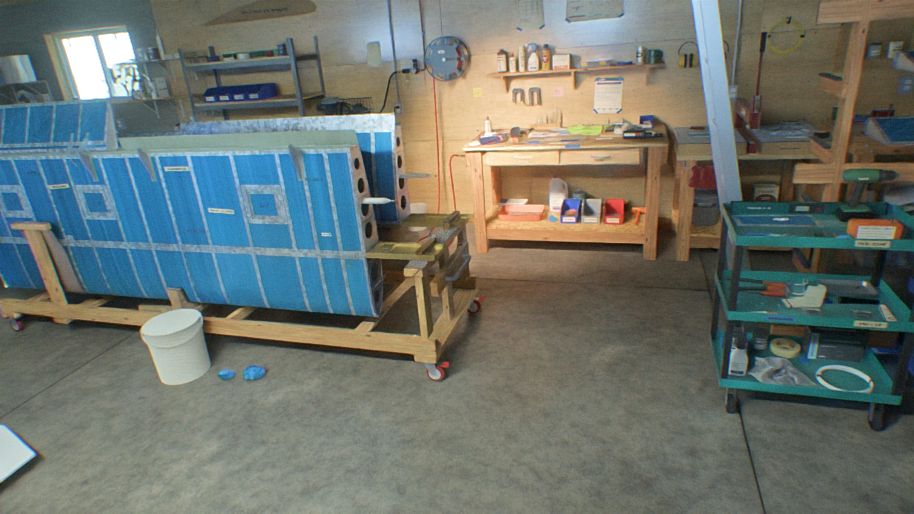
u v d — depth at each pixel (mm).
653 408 2623
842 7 2257
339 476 2386
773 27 3953
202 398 3015
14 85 6470
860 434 2352
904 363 2209
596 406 2672
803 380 2436
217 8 5310
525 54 4612
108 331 3865
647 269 4056
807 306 2377
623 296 3697
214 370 3271
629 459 2335
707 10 2359
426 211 5261
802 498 2076
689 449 2358
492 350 3216
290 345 3469
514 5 4496
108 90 6206
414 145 5217
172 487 2409
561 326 3402
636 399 2695
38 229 3470
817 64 4021
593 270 4120
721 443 2374
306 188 2848
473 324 3519
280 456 2535
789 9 3950
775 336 2757
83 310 3627
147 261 3401
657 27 4244
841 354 2564
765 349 2715
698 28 2719
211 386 3116
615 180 4771
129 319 3520
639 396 2715
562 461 2357
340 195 2802
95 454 2656
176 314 3253
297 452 2550
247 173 2926
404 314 3725
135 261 3434
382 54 4984
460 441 2526
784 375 2458
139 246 3374
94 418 2928
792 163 4229
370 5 4852
